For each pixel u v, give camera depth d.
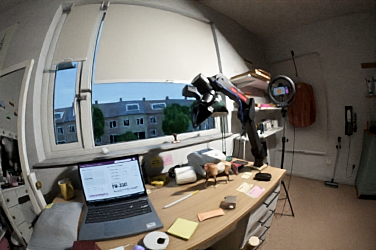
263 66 1.700
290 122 1.534
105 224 0.296
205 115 0.462
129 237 0.274
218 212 0.391
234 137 1.241
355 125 0.657
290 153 1.659
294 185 1.317
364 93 0.490
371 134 0.344
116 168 0.497
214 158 0.743
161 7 0.854
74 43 0.523
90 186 0.412
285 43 1.432
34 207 0.204
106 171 0.470
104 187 0.443
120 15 0.676
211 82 0.510
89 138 0.694
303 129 1.429
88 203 0.379
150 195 0.549
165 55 0.897
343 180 0.775
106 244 0.220
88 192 0.397
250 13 1.154
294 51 1.344
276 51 1.619
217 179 0.674
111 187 0.458
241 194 0.492
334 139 0.995
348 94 0.738
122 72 0.739
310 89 1.194
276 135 1.887
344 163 0.814
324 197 0.799
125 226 0.309
